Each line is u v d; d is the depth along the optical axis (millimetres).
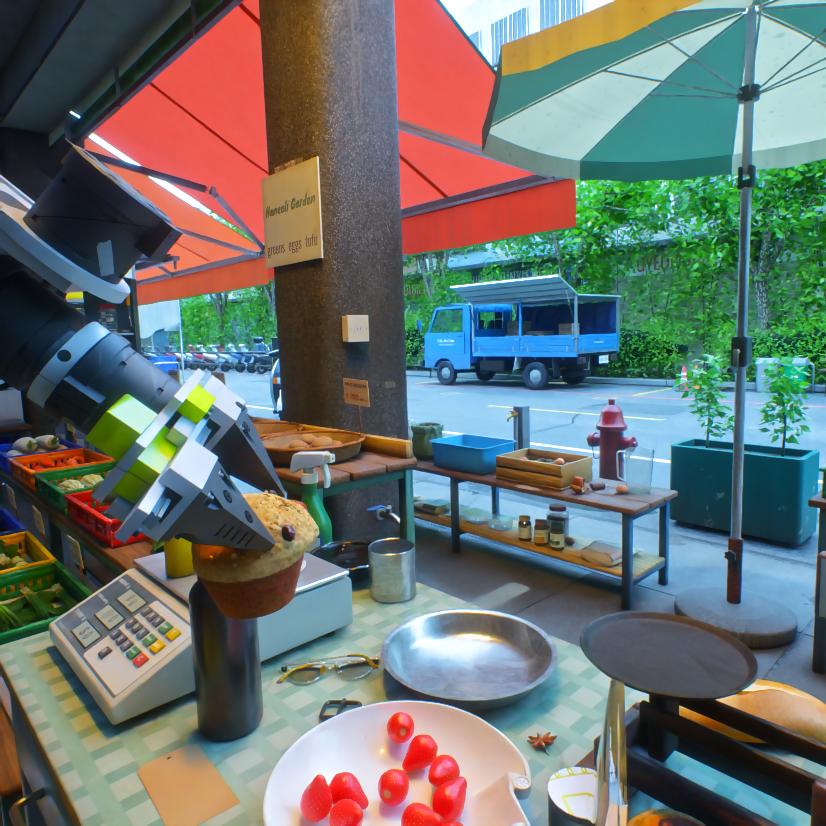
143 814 577
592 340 12046
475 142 3546
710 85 2697
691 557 3232
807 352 11127
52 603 1711
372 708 661
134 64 3777
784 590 2798
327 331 1920
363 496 2026
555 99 2615
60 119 4845
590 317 13149
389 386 2074
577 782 534
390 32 1985
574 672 794
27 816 926
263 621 817
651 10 1565
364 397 1697
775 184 11687
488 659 828
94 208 320
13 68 4426
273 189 2028
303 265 1956
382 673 806
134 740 685
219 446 419
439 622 891
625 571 2639
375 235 1992
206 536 340
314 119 1850
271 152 2026
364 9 1907
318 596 876
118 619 846
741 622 2350
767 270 12278
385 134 1995
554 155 3087
